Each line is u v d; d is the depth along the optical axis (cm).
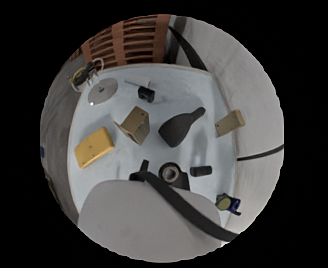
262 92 13.4
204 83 34.9
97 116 27.2
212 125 30.1
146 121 18.9
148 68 34.2
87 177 22.2
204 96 32.9
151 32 58.2
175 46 104.7
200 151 27.6
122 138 26.4
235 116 20.1
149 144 26.7
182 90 32.4
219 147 28.5
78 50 135.0
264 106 14.5
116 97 29.4
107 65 109.7
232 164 27.5
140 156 25.7
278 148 8.8
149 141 26.9
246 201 18.5
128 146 26.0
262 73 8.1
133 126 16.3
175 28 78.6
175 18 49.6
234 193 24.9
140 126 17.5
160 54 97.5
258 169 17.7
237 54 16.3
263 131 16.7
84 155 21.0
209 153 27.7
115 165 24.4
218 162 27.2
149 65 34.8
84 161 20.5
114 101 28.9
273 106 9.5
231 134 30.2
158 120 28.6
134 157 25.5
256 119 19.7
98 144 22.5
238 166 28.8
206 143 28.3
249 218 10.3
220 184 25.5
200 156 27.2
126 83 31.2
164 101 30.4
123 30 43.5
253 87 17.3
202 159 27.0
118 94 29.7
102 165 23.9
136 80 29.2
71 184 20.1
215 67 36.8
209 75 37.3
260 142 18.2
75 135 24.7
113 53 81.1
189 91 32.6
